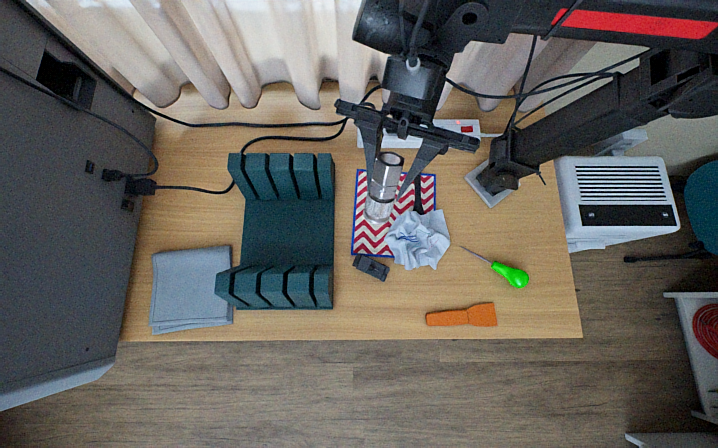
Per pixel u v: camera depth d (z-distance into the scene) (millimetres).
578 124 408
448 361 1129
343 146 685
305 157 550
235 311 597
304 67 530
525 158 500
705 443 1006
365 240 630
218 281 496
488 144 692
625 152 1104
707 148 1077
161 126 689
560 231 646
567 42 511
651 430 1086
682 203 1292
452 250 633
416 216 621
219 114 698
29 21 406
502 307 607
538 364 1132
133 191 580
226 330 588
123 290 572
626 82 361
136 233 606
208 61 565
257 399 1089
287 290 494
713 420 1033
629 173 776
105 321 530
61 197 450
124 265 574
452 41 301
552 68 544
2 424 1057
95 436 1053
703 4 239
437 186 666
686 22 253
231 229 635
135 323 589
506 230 645
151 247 624
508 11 268
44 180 426
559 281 621
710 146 1063
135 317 591
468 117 707
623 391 1115
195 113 698
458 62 519
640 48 636
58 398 1079
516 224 648
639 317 1178
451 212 652
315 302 579
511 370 1125
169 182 658
